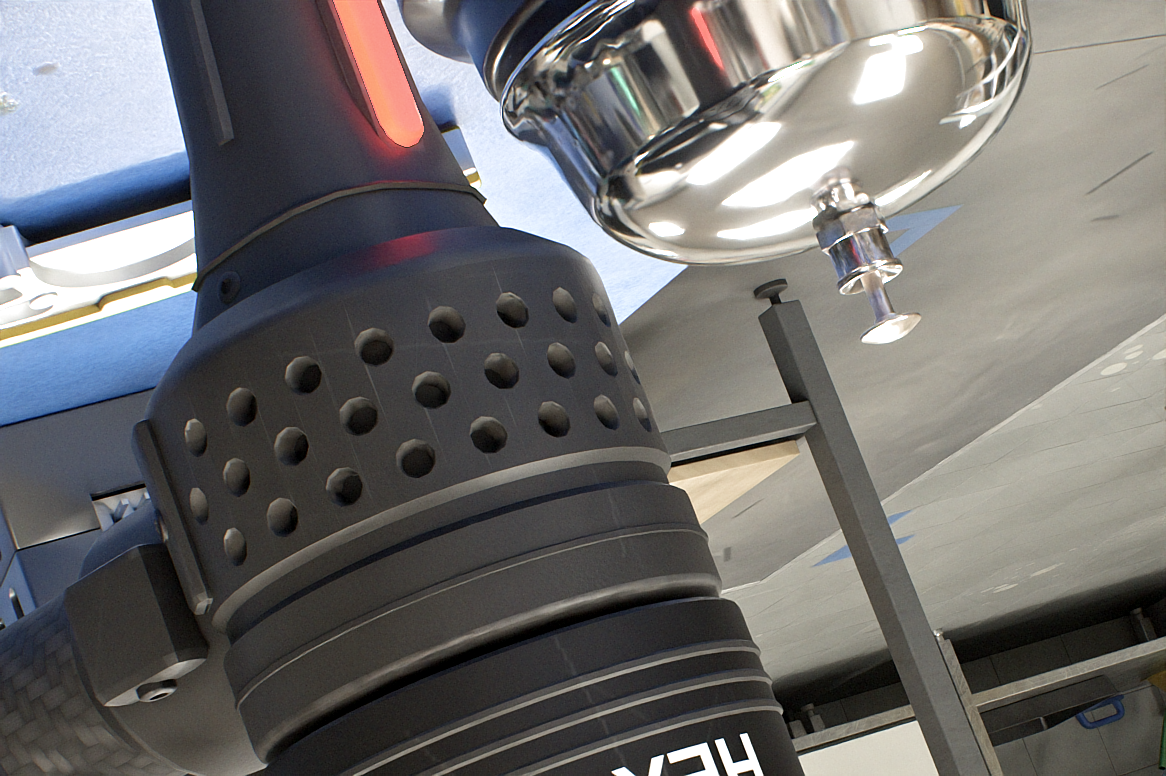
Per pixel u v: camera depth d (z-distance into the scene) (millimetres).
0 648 325
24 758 322
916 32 362
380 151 297
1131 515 6631
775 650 6588
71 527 491
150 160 407
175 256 425
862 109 363
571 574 280
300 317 282
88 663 304
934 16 363
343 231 290
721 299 3660
